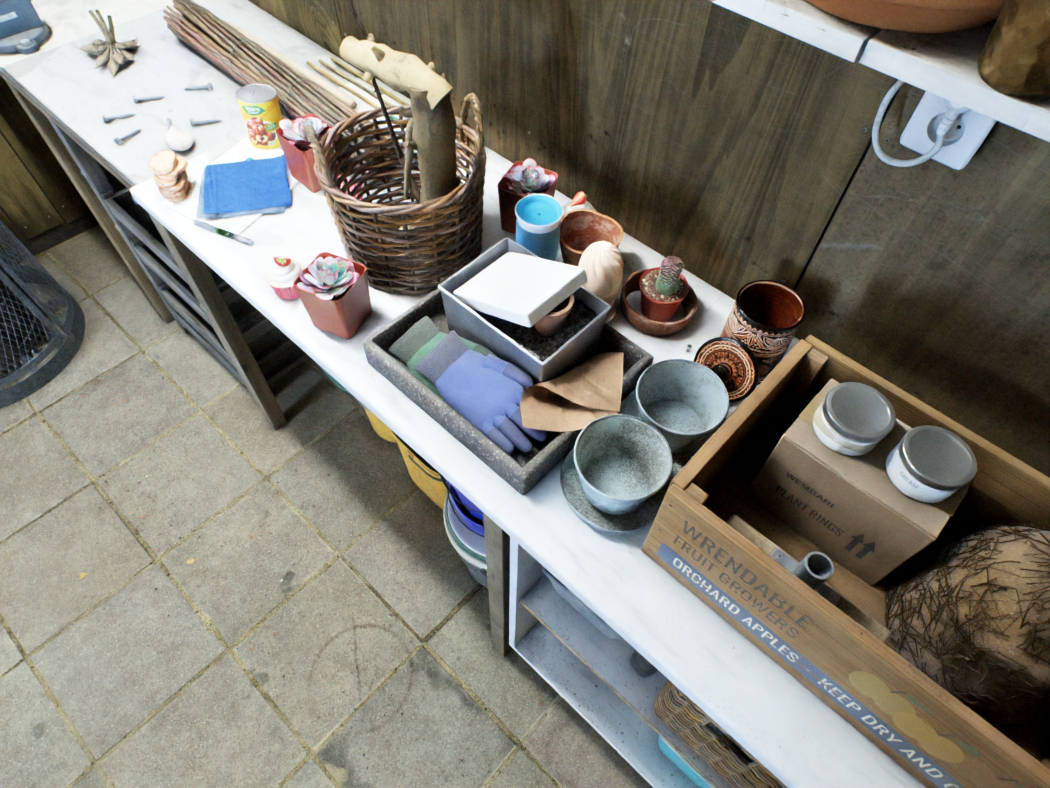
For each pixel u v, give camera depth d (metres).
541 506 0.964
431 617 1.810
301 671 1.723
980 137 0.750
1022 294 0.861
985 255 0.862
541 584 1.335
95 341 2.301
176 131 1.368
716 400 1.002
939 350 0.988
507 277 1.026
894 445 0.830
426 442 1.018
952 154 0.780
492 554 1.197
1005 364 0.932
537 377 0.997
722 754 1.068
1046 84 0.476
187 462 2.051
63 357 2.219
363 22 1.474
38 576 1.841
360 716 1.668
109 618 1.784
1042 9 0.445
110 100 1.491
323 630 1.782
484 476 0.988
